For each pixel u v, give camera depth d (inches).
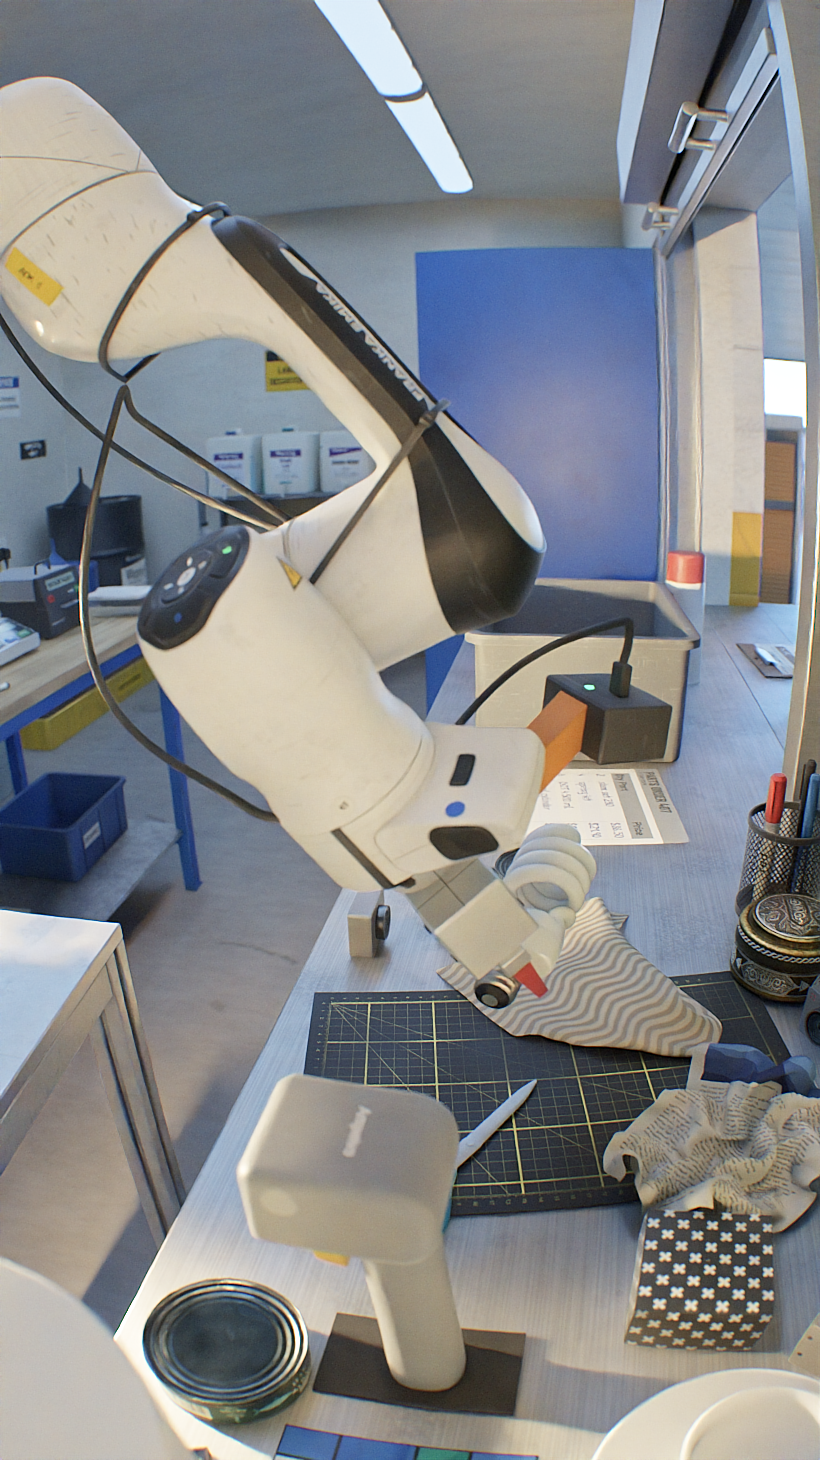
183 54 84.95
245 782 142.54
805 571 30.41
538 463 121.25
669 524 81.66
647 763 45.17
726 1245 15.49
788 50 22.56
